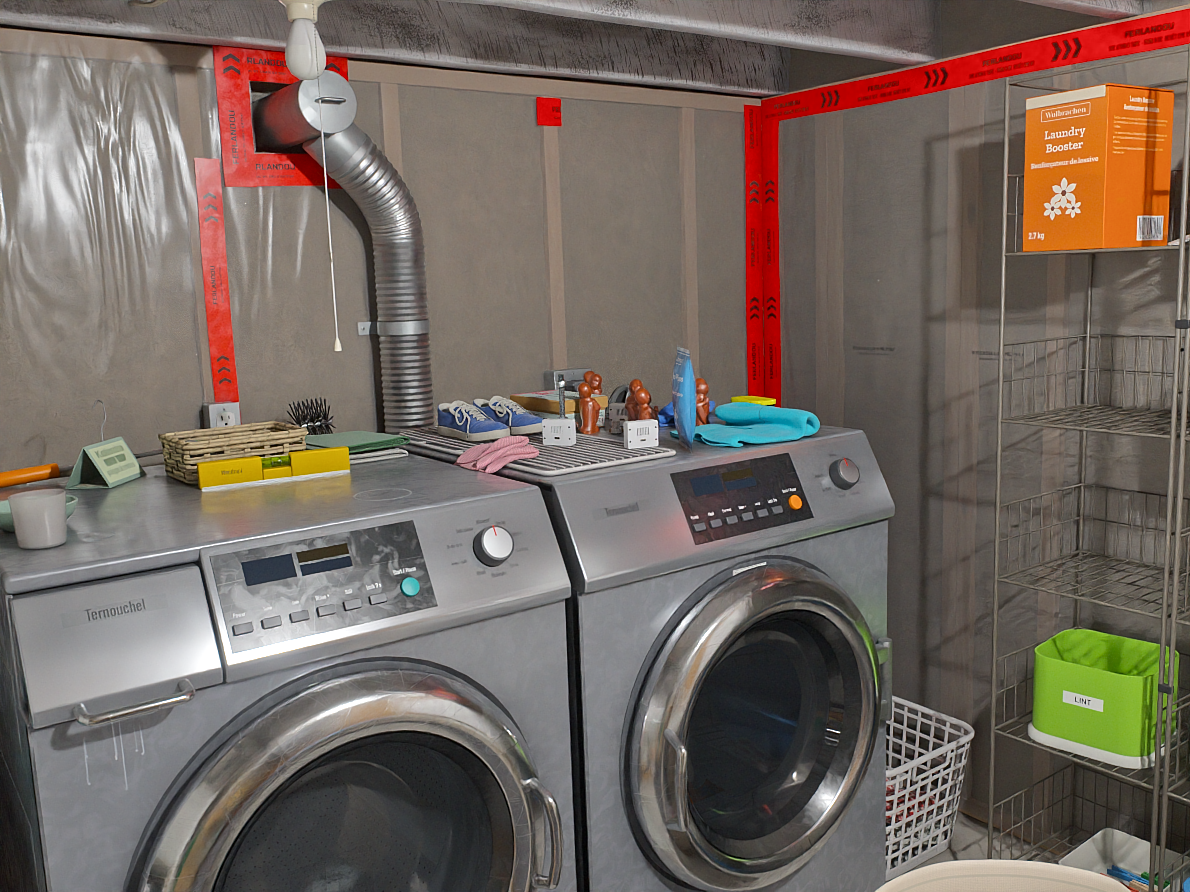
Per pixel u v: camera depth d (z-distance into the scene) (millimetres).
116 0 1765
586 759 1552
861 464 1884
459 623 1382
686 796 1527
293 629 1259
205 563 1237
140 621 1177
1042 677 1938
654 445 1755
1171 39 1894
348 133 1938
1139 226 1807
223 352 1983
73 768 1133
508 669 1451
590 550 1519
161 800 1194
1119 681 1836
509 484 1532
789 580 1682
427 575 1374
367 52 2035
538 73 2289
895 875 2219
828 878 1908
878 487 1883
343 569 1319
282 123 1913
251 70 1960
